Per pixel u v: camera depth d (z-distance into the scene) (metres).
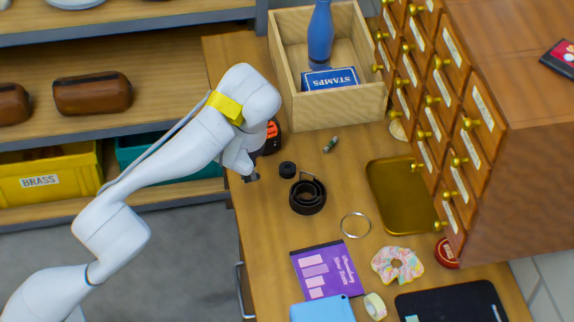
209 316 2.436
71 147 2.700
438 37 1.199
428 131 1.309
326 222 1.712
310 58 1.986
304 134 1.880
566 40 1.103
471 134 1.126
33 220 2.520
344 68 1.931
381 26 1.494
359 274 1.628
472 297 1.579
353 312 1.569
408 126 1.416
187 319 2.427
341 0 2.623
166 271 2.538
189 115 1.212
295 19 2.009
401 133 1.871
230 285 2.511
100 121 2.264
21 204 2.536
